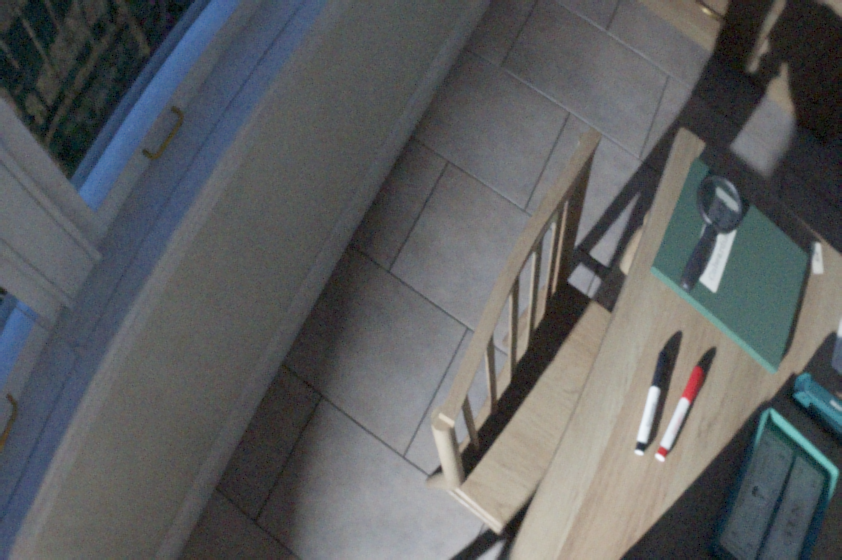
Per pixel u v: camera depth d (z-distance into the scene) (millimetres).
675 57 1863
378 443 1501
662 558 715
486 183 1712
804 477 730
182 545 1395
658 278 830
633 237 1133
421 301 1611
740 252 825
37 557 793
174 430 1140
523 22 1889
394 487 1469
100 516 964
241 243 1098
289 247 1322
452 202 1695
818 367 787
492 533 1433
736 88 1835
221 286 1093
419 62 1580
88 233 758
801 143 1776
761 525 712
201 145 840
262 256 1210
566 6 1915
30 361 725
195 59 830
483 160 1734
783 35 1574
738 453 754
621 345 803
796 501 721
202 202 831
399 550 1422
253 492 1461
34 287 685
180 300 969
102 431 878
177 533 1335
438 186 1709
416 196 1700
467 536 1432
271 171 1088
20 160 581
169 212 805
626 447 761
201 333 1092
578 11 1909
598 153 1745
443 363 1562
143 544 1194
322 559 1413
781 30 1566
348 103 1276
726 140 1769
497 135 1759
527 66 1835
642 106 1798
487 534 1433
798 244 849
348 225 1591
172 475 1212
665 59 1858
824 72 1549
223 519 1438
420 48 1537
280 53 883
